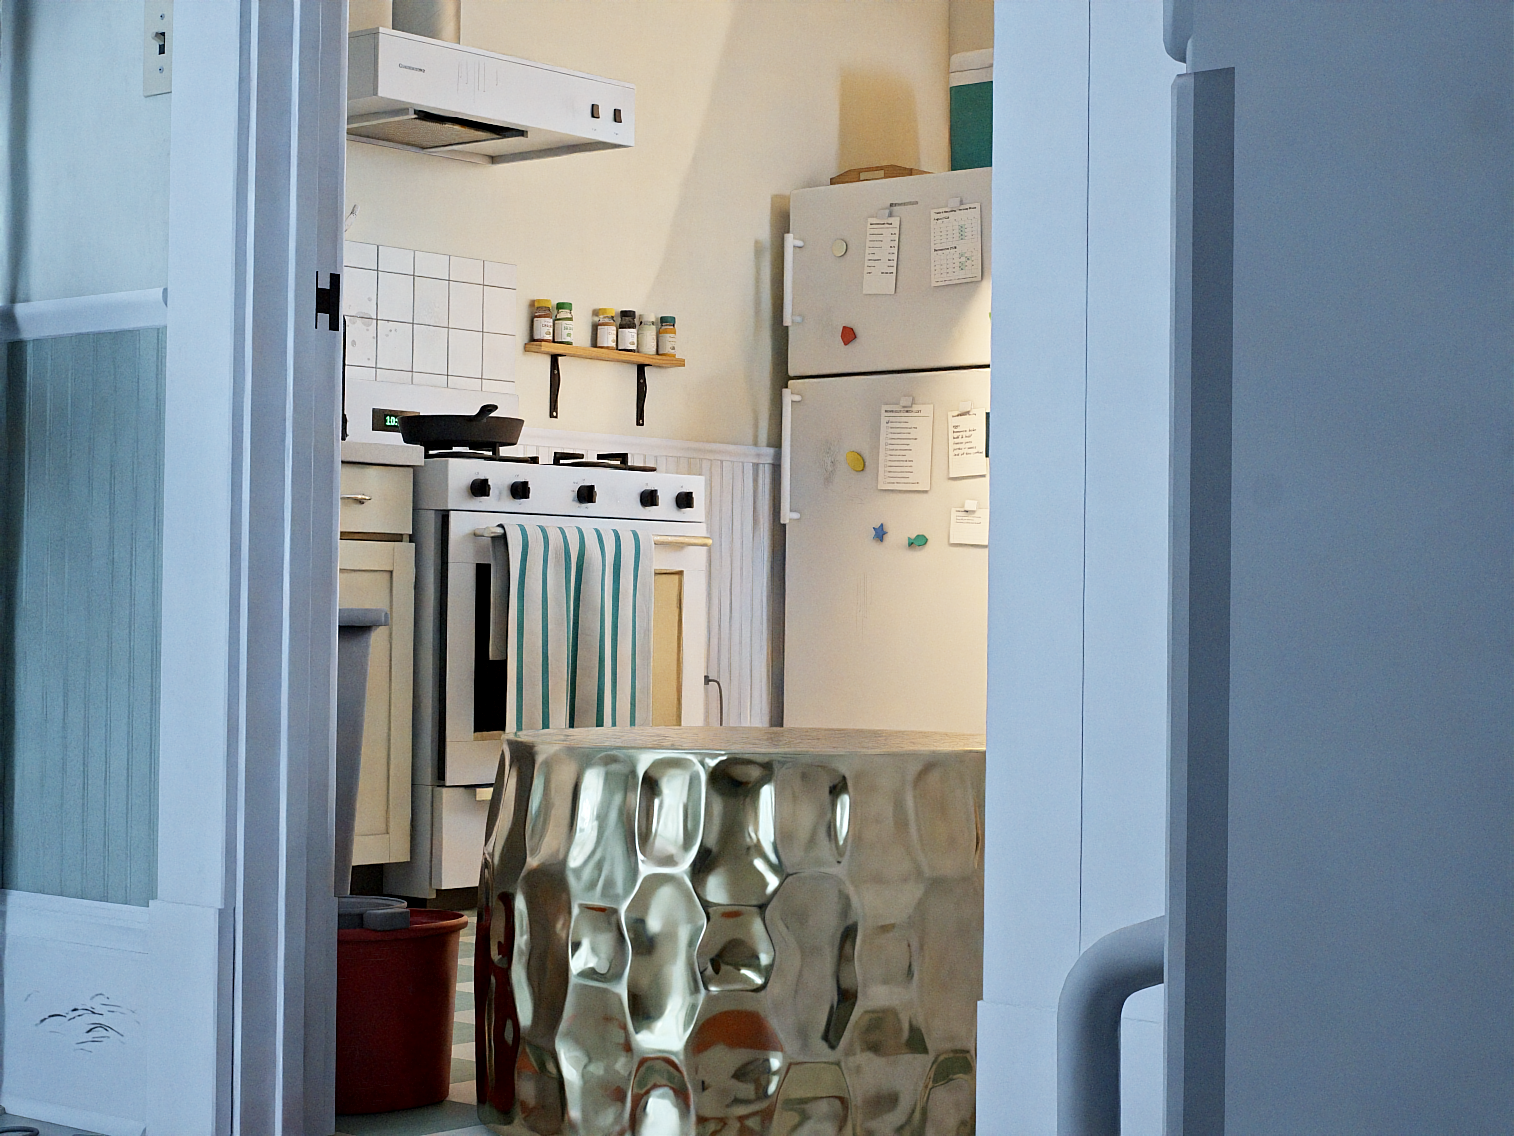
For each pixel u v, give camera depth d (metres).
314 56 3.070
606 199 6.748
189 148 3.064
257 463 3.022
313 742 3.080
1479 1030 0.650
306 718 3.059
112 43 3.190
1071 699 2.297
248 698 3.011
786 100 7.268
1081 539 2.294
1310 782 0.680
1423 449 0.663
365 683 3.551
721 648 7.058
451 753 5.425
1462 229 0.658
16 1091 3.231
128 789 3.131
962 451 6.787
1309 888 0.680
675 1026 2.958
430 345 6.299
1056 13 2.322
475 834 5.487
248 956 3.010
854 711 6.991
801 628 7.108
